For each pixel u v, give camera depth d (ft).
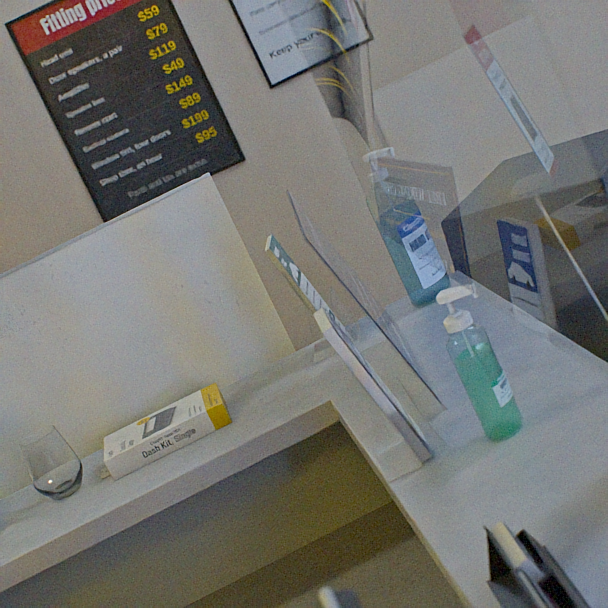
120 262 7.401
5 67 15.521
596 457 4.648
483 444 5.182
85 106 15.648
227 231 7.446
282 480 7.184
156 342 7.526
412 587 6.296
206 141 15.830
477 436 5.279
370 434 5.814
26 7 15.360
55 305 7.372
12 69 15.531
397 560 6.621
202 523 7.157
